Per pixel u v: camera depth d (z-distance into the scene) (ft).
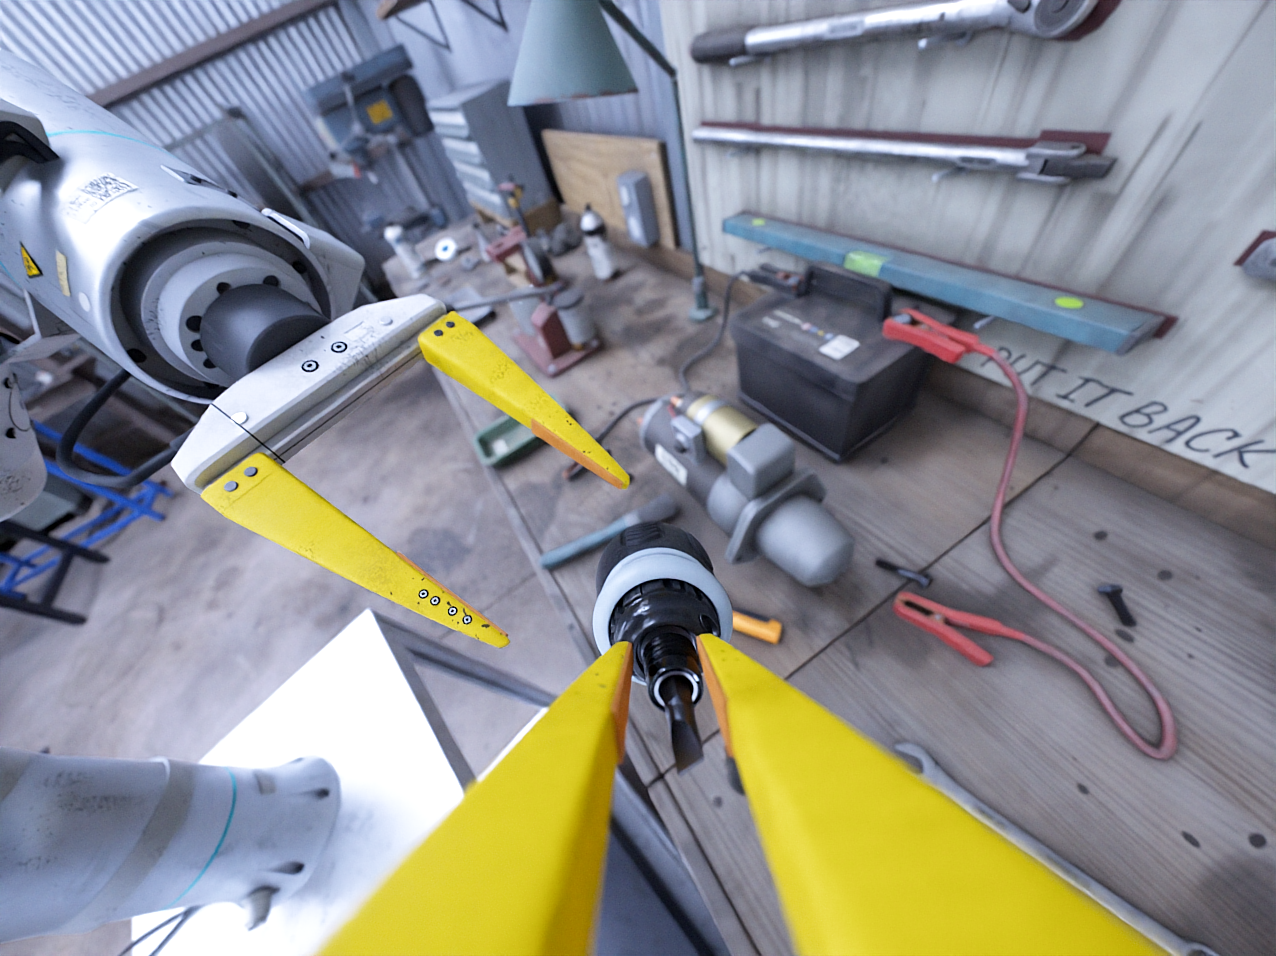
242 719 5.766
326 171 10.309
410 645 2.413
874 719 1.406
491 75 5.339
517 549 6.158
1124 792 1.147
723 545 1.949
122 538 9.813
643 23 2.794
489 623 0.504
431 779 1.632
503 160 4.389
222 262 0.561
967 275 1.576
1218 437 1.292
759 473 1.380
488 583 5.942
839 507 1.895
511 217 4.754
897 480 1.892
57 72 7.830
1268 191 0.977
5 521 8.031
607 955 2.794
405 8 4.625
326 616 6.458
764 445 1.403
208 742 5.701
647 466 2.375
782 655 1.603
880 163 1.675
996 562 1.580
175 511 9.836
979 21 1.150
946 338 1.535
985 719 1.324
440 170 11.276
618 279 3.834
